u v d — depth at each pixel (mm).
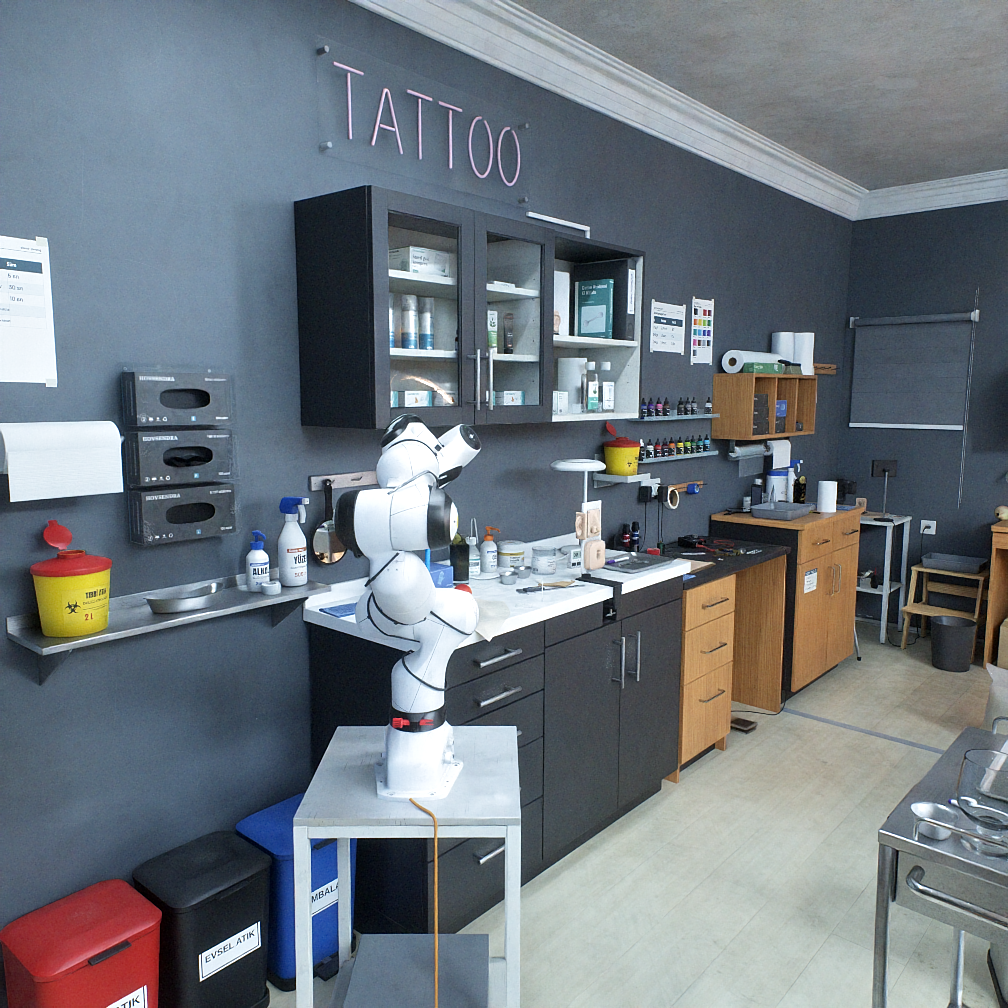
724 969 2243
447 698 2160
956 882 1265
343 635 2301
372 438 2536
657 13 2728
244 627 2261
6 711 1840
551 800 2552
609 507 3550
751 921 2441
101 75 1873
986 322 4914
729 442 4342
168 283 2021
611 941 2346
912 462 5240
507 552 2885
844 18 2779
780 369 4244
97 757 1997
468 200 2756
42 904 1938
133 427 1987
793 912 2486
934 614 4833
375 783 1708
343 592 2484
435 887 1561
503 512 3029
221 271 2121
